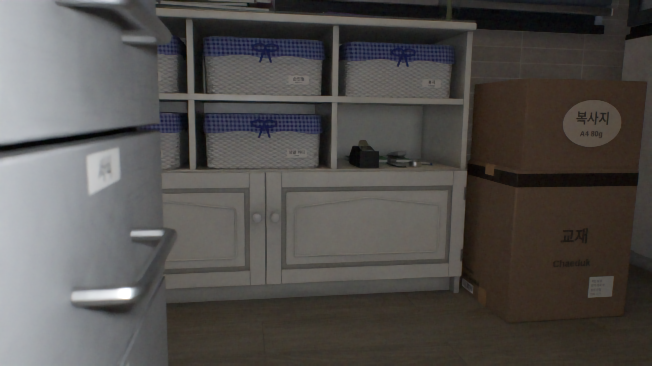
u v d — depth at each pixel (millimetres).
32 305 195
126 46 357
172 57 1348
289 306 1447
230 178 1382
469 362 1131
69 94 239
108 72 308
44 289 206
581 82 1280
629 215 1358
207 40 1359
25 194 189
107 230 302
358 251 1477
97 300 241
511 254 1318
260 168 1441
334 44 1398
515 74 1900
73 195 243
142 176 408
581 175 1315
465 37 1467
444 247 1522
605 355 1173
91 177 270
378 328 1305
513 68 1896
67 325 233
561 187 1311
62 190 228
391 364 1117
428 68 1473
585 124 1299
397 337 1254
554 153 1295
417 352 1175
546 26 1874
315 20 1354
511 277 1325
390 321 1351
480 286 1490
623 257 1375
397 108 1805
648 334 1290
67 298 233
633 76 1839
